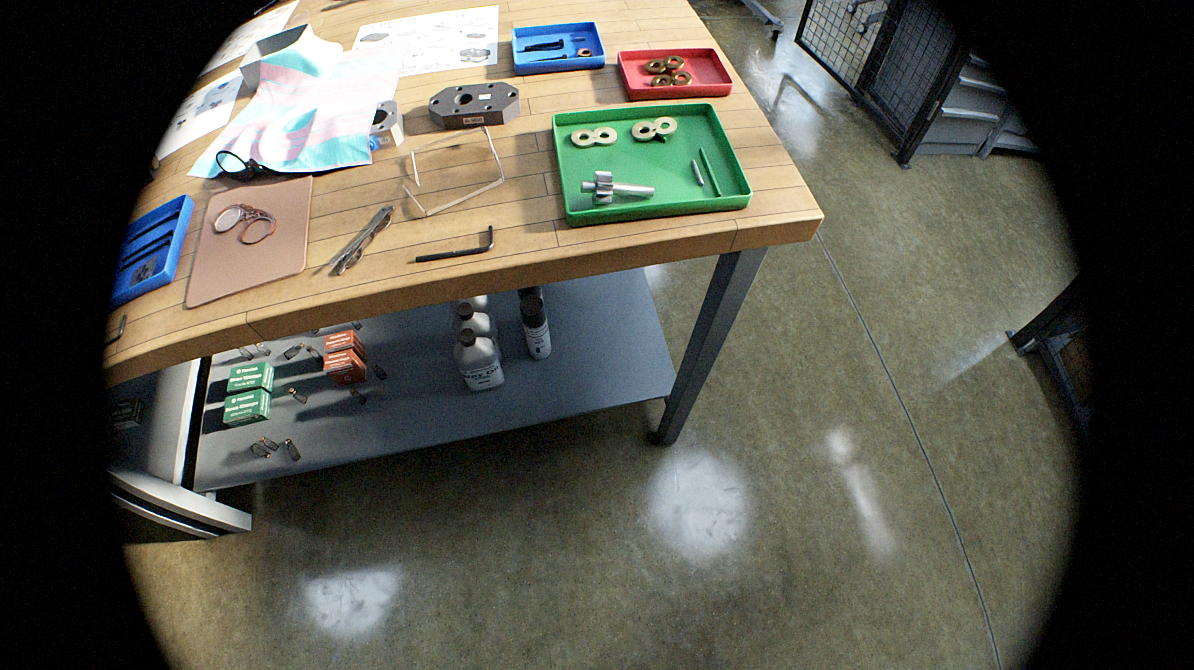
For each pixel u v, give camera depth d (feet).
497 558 4.045
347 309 1.665
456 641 3.752
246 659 3.584
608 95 2.126
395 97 2.126
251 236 1.722
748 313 5.186
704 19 8.082
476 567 4.009
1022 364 5.000
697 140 1.978
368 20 2.512
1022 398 4.802
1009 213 6.162
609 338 4.201
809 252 5.597
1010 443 4.562
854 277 5.452
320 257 1.688
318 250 1.703
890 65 6.347
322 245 1.714
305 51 2.124
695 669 3.694
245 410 3.672
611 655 3.735
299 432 3.767
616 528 4.172
